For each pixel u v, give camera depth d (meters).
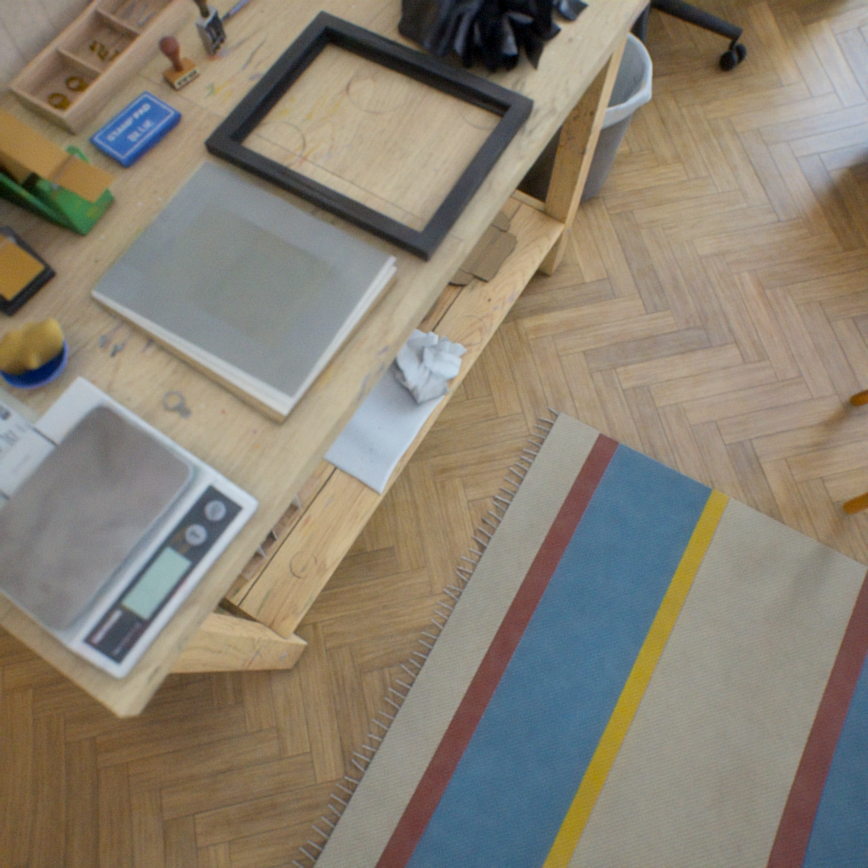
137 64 0.819
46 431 0.632
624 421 1.467
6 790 1.251
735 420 1.462
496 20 0.835
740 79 1.786
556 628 1.318
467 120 0.789
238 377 0.674
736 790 1.217
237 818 1.225
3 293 0.637
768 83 1.779
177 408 0.672
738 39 1.832
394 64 0.812
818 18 1.842
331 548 1.186
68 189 0.669
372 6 0.856
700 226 1.632
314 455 0.661
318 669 1.309
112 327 0.706
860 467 1.421
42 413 0.675
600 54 0.821
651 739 1.248
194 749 1.266
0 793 1.250
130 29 0.817
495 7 0.824
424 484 1.429
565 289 1.582
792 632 1.306
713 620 1.317
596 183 1.608
